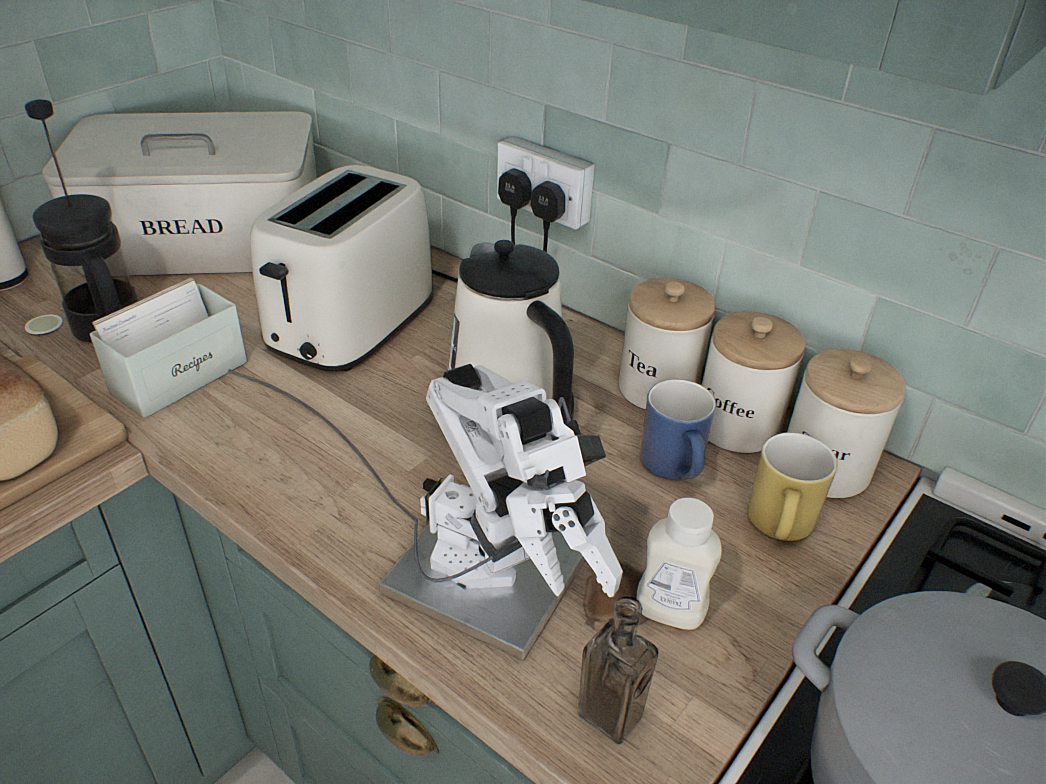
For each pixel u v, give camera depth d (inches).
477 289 38.80
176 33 60.53
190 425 44.22
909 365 40.68
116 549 46.13
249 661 53.66
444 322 51.93
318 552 37.91
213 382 46.99
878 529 39.66
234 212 53.07
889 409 37.93
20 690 45.36
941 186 35.99
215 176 51.43
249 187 52.14
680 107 41.99
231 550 45.93
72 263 46.13
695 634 35.00
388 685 37.98
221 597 51.08
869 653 27.13
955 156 35.10
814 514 38.08
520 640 33.82
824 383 38.69
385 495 40.67
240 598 48.84
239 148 54.31
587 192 47.42
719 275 45.22
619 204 47.10
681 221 45.05
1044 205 33.88
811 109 37.96
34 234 58.68
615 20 42.02
